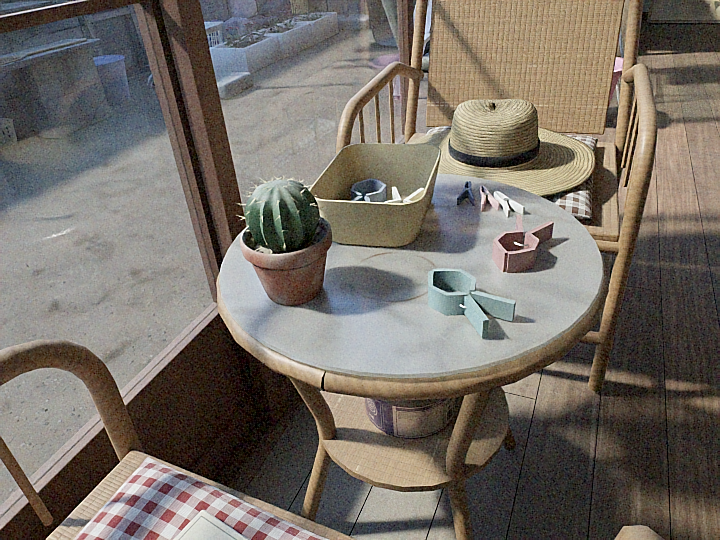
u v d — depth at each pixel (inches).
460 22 51.92
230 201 33.80
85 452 28.26
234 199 34.15
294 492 38.87
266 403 42.60
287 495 38.71
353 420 33.14
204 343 36.11
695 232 64.16
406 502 37.57
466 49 52.49
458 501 29.81
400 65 49.45
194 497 20.29
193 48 28.75
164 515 19.58
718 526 34.54
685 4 161.50
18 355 18.92
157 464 22.42
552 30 49.48
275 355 22.05
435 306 23.08
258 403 43.03
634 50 47.31
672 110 100.05
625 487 37.30
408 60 59.14
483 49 51.97
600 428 41.59
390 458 30.64
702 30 154.01
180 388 35.12
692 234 63.84
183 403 35.64
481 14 51.08
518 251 24.67
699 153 83.06
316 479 33.50
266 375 41.33
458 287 24.13
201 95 29.89
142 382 31.86
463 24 51.89
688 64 125.35
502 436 31.34
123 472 23.42
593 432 41.33
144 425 32.56
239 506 20.25
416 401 29.95
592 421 42.20
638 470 38.32
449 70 53.62
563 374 46.59
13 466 19.75
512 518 36.03
